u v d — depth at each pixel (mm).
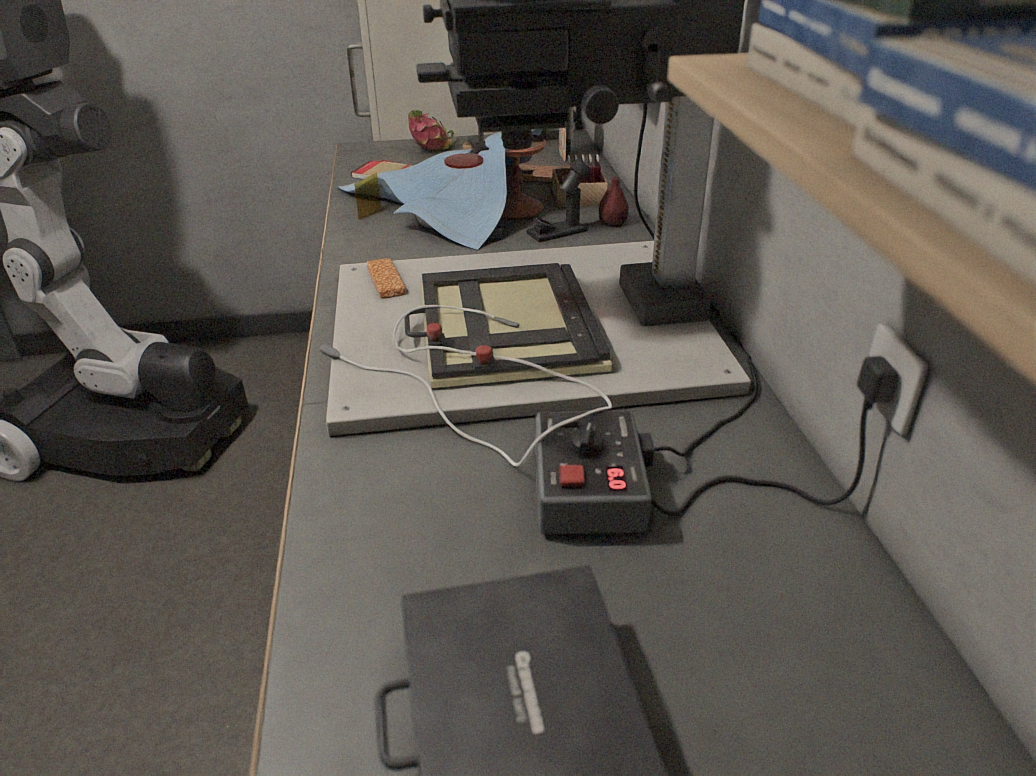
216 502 2229
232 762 1592
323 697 711
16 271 2088
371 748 670
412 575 829
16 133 1875
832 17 514
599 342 1106
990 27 469
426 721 617
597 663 659
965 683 711
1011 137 333
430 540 870
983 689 706
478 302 1215
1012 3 473
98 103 2453
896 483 822
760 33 624
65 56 1884
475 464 975
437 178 1702
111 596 1951
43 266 2093
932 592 776
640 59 979
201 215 2702
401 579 824
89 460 2256
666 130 1102
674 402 1076
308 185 2699
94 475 2330
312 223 2777
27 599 1944
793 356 1030
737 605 790
